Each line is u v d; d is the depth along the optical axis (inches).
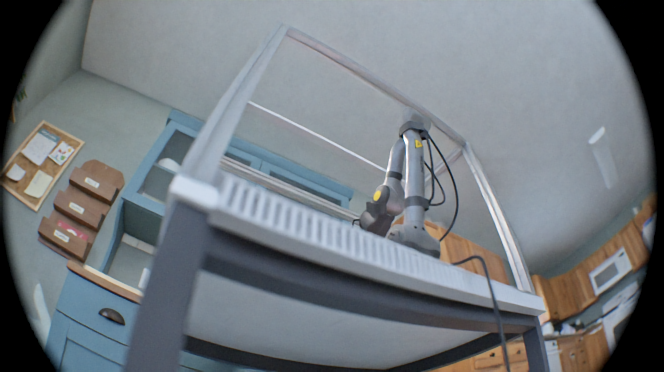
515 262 29.40
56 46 44.25
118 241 46.41
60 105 53.29
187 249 10.20
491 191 36.75
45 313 28.71
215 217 10.79
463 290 15.72
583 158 90.38
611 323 83.56
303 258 13.16
